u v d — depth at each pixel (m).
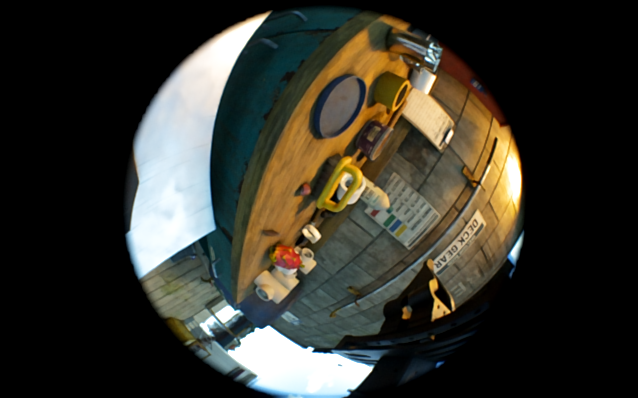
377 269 0.847
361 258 0.877
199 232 0.226
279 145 0.163
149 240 0.089
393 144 0.598
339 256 0.943
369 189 0.582
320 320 1.296
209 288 1.759
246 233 0.234
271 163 0.174
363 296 0.874
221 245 0.349
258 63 0.151
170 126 0.070
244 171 0.213
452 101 0.385
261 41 0.095
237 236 0.252
